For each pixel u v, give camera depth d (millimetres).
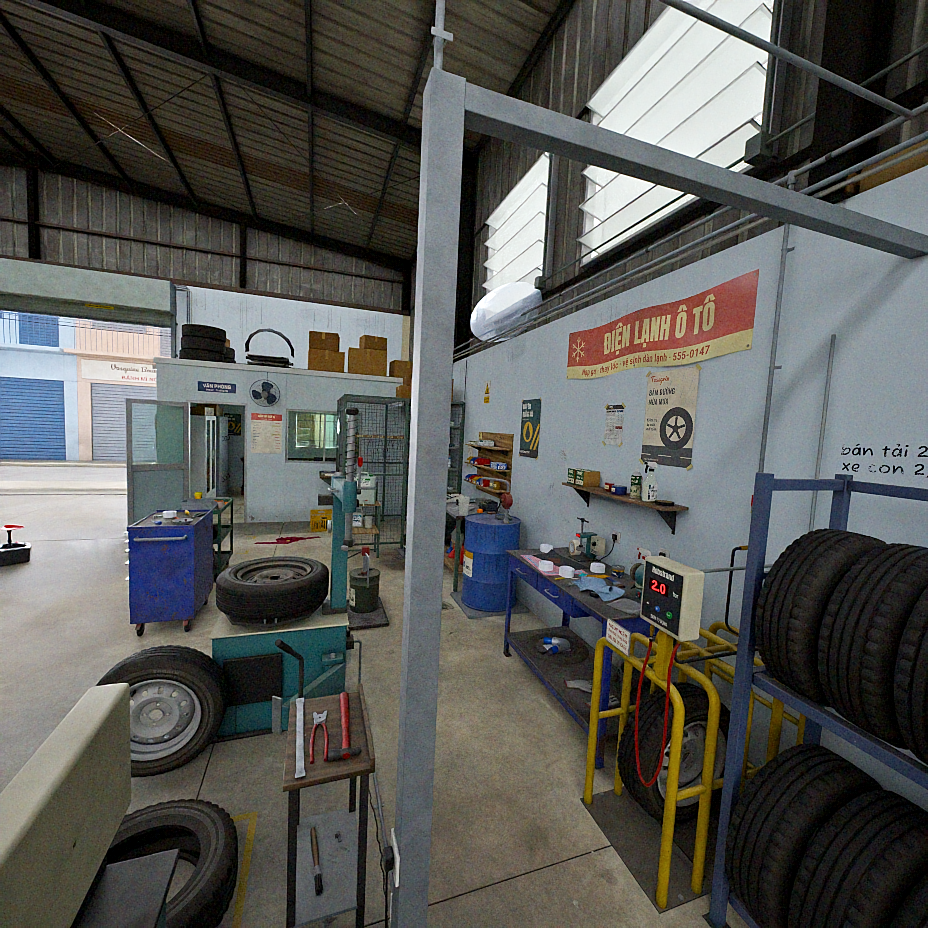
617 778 2205
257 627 2520
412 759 1083
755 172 2432
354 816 1676
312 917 1329
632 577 2669
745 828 1462
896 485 1506
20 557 5033
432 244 980
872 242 1522
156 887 928
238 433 10473
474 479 5588
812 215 1373
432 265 984
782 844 1371
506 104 1015
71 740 728
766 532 1512
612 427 3267
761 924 1445
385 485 8268
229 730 2476
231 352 8145
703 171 1219
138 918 870
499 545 4234
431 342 1000
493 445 5322
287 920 1297
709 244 2437
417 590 1045
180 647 2277
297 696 2249
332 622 2630
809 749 1576
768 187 1302
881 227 1485
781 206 1327
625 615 2346
